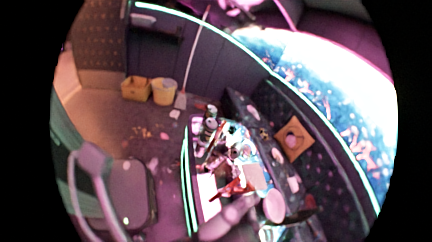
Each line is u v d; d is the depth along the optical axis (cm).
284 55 132.5
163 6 54.1
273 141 105.4
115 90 76.9
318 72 80.7
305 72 99.6
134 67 84.7
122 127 61.8
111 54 49.1
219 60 125.3
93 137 34.4
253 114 130.5
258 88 173.5
